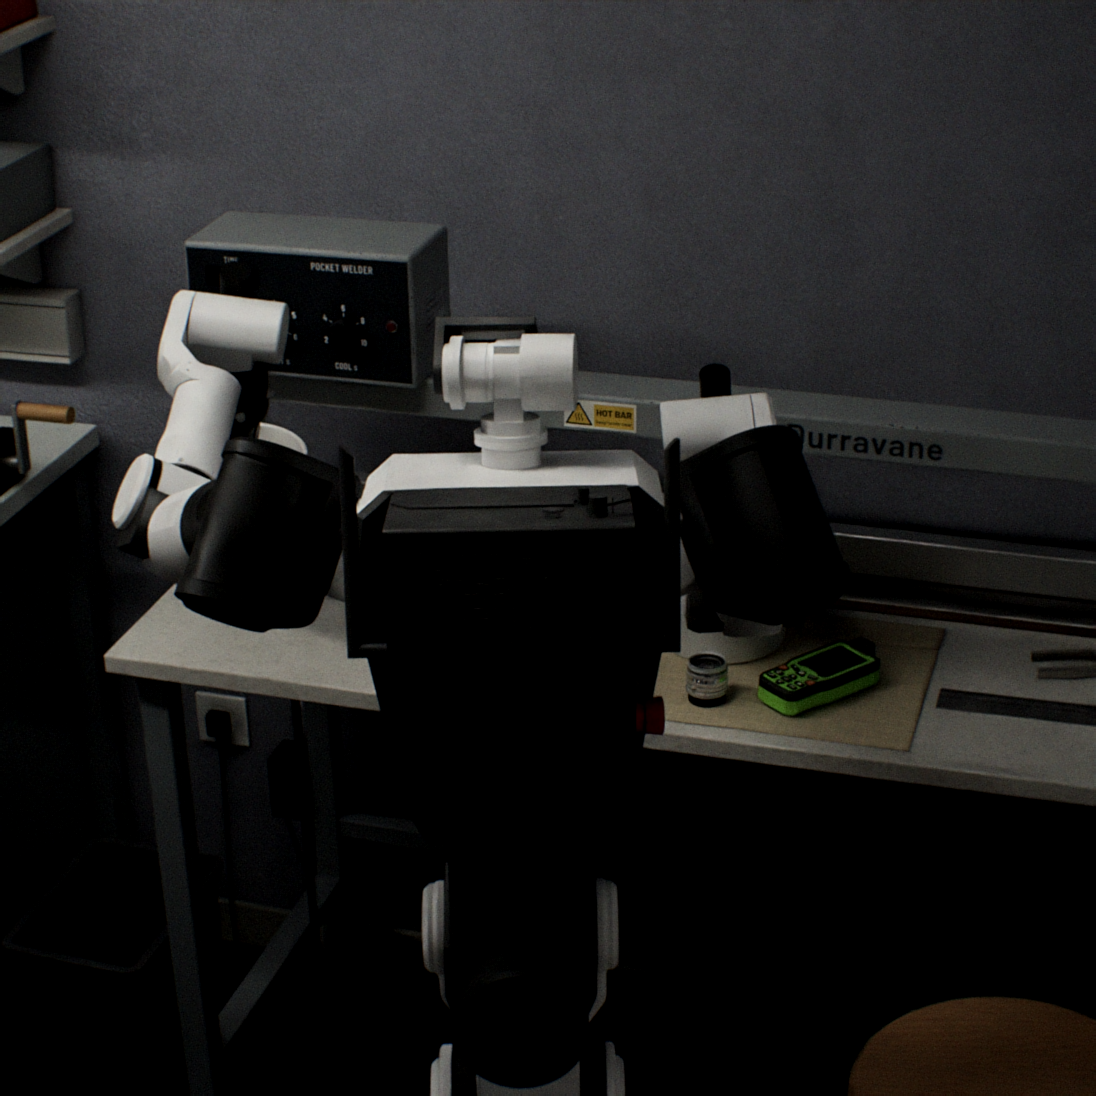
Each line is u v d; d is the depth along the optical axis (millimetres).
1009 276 2728
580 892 1871
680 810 3206
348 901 3356
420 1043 3311
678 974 3333
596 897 1982
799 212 2774
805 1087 3197
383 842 3269
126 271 3096
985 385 2798
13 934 2994
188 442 2199
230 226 2737
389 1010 3386
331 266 2643
